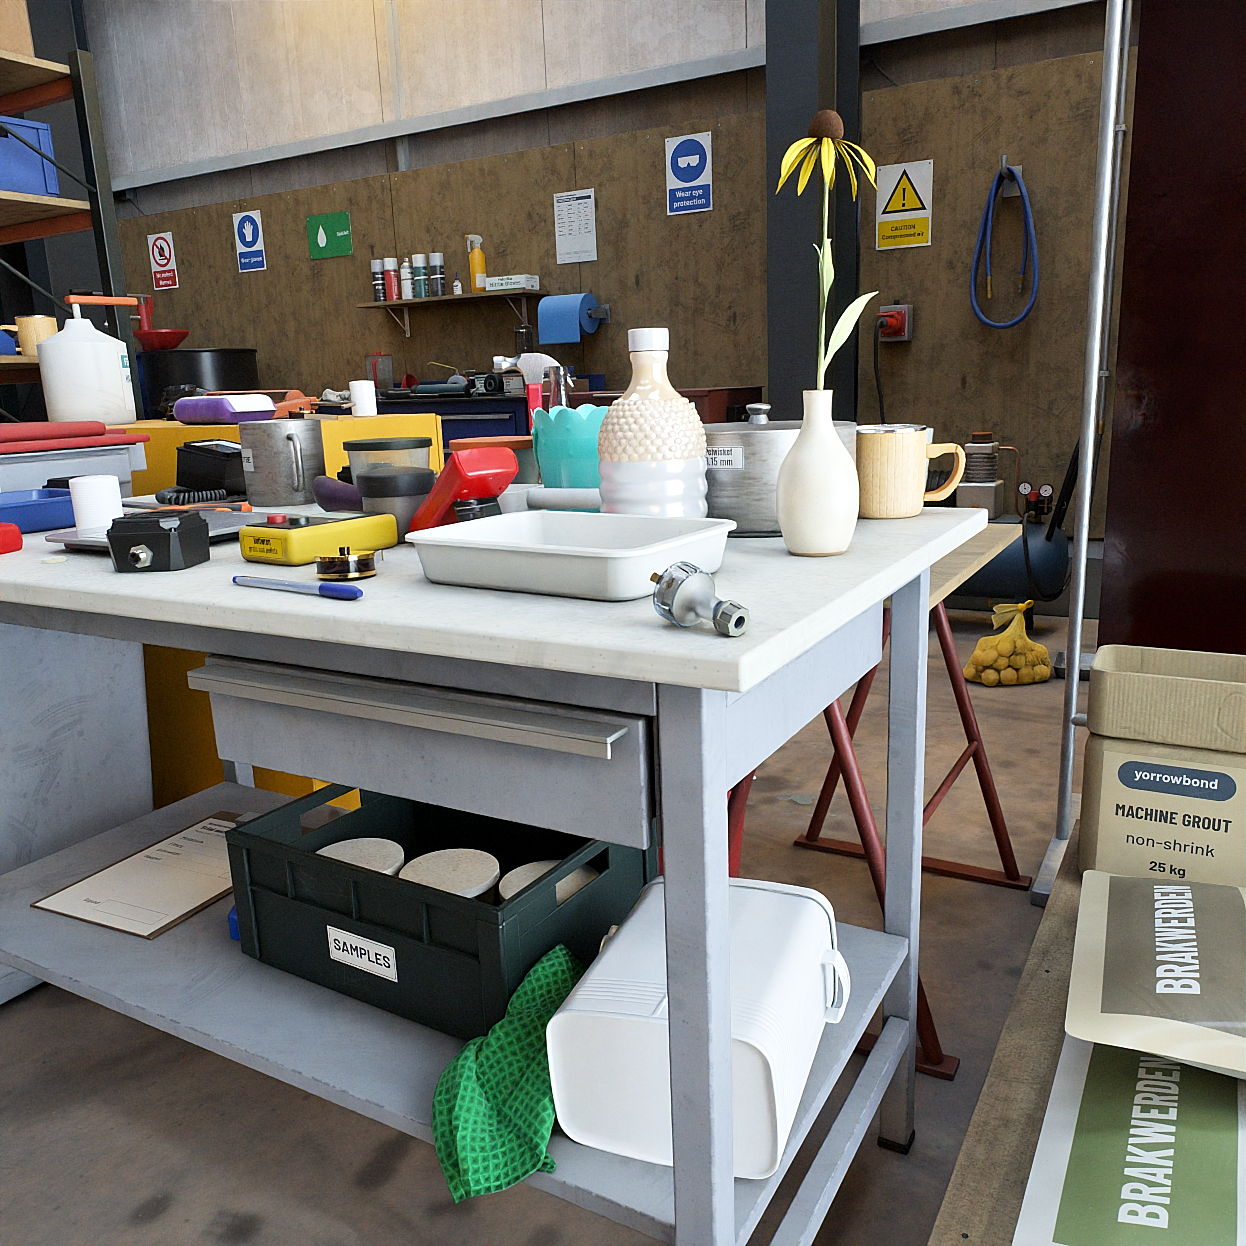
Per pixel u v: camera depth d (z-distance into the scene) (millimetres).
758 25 4256
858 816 1416
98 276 6164
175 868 1471
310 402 2144
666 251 4438
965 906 1886
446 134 5107
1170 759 1533
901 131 3872
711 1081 729
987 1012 1575
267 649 860
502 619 705
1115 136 3540
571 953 1095
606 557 728
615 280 4587
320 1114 1409
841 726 1404
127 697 1795
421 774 803
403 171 5017
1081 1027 1022
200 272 5849
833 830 2218
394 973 1090
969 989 1635
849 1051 1045
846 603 741
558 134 4809
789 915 1006
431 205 4981
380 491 1045
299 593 823
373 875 1066
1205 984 1029
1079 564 1937
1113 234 3550
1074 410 3790
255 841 1160
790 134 3642
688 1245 773
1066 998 1361
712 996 715
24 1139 1383
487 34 4877
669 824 698
